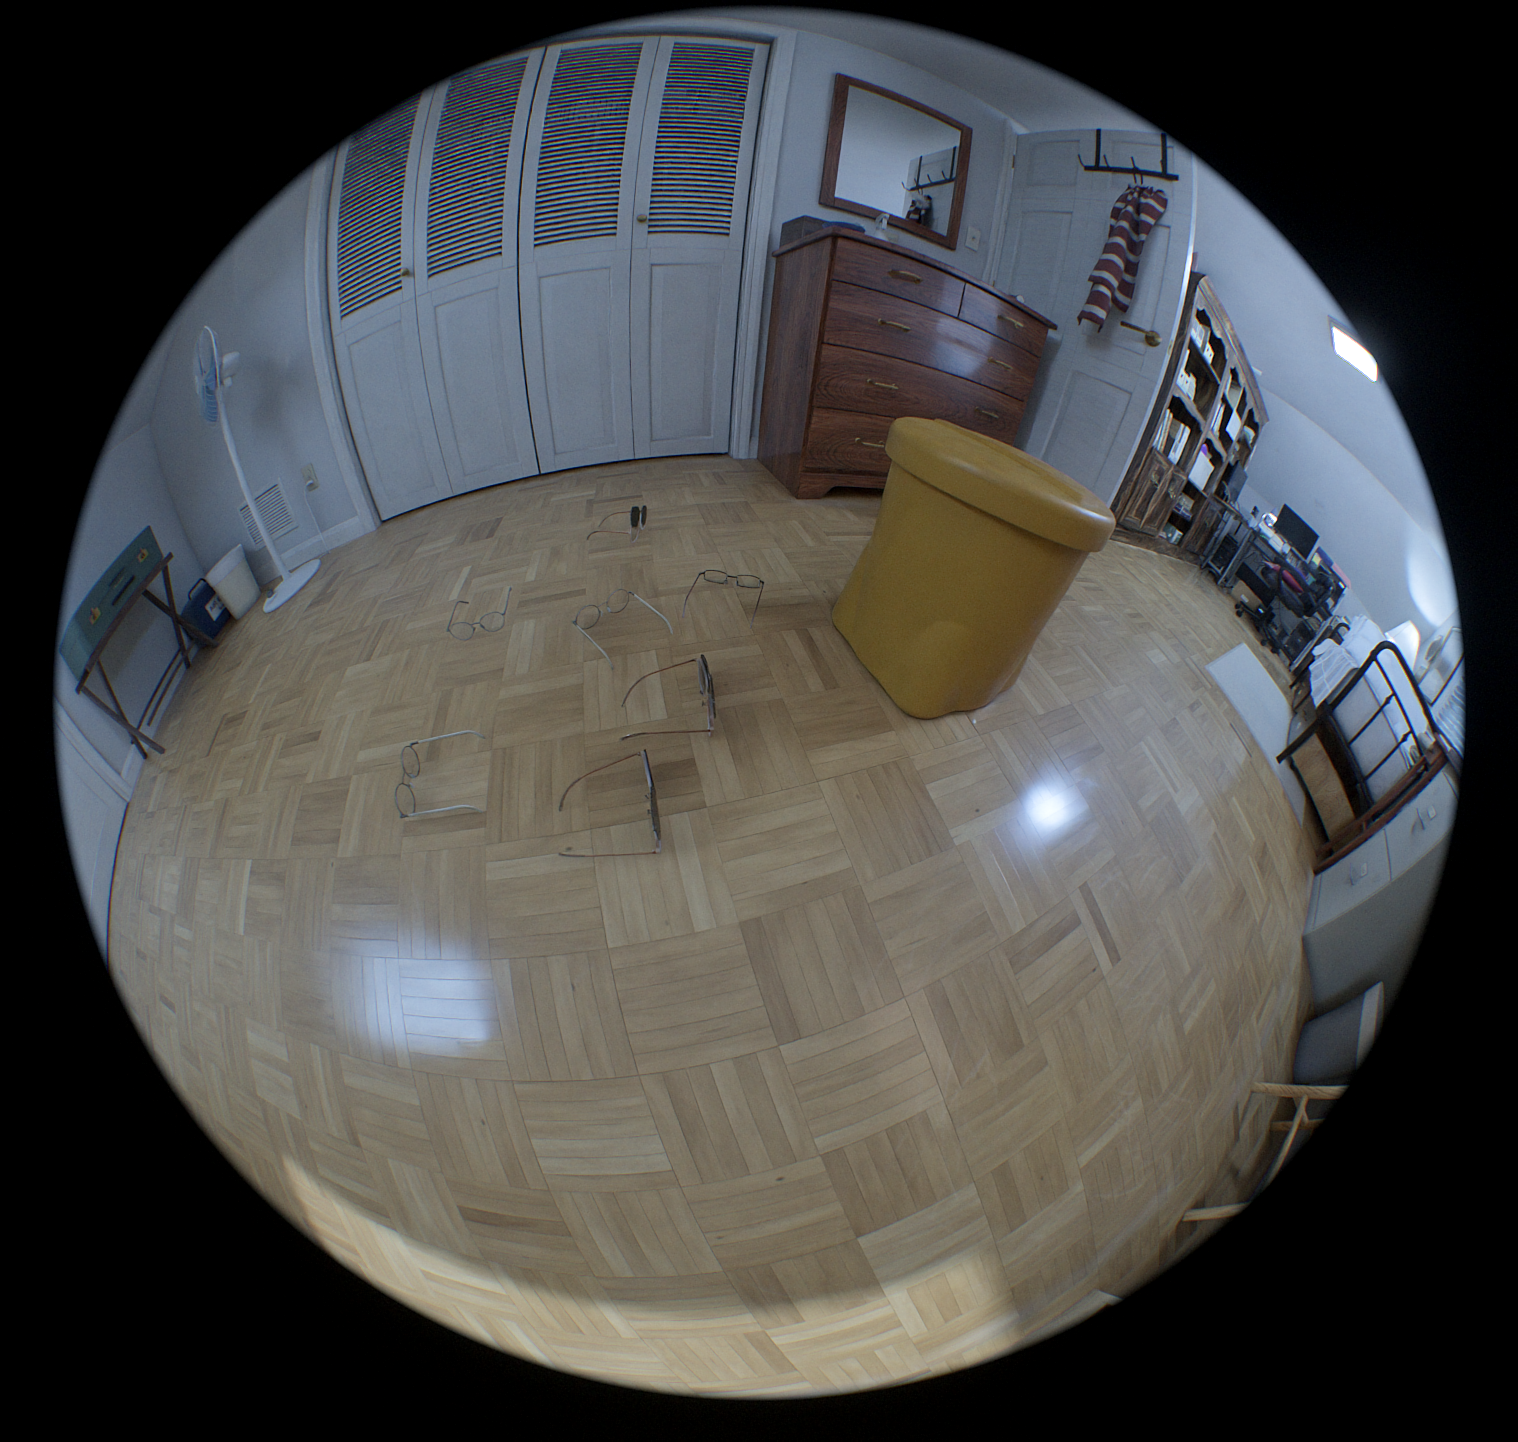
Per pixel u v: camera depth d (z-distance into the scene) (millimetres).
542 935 366
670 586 788
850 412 942
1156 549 1798
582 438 1183
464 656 625
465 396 872
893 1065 301
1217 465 1282
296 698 506
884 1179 200
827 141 340
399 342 582
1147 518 1511
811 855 466
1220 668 935
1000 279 807
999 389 916
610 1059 288
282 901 266
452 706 552
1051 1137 195
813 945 395
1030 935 395
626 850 448
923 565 476
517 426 1048
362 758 461
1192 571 1909
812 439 991
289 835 336
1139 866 448
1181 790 550
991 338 761
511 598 740
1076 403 857
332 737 471
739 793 513
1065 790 544
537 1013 306
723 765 537
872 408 941
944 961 381
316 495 772
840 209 611
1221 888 391
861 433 1003
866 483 1151
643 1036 311
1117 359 610
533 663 626
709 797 505
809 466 1061
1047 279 632
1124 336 531
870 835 487
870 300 664
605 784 501
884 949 393
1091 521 323
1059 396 907
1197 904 382
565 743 534
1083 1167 139
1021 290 764
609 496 1092
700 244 705
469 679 591
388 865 370
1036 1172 161
